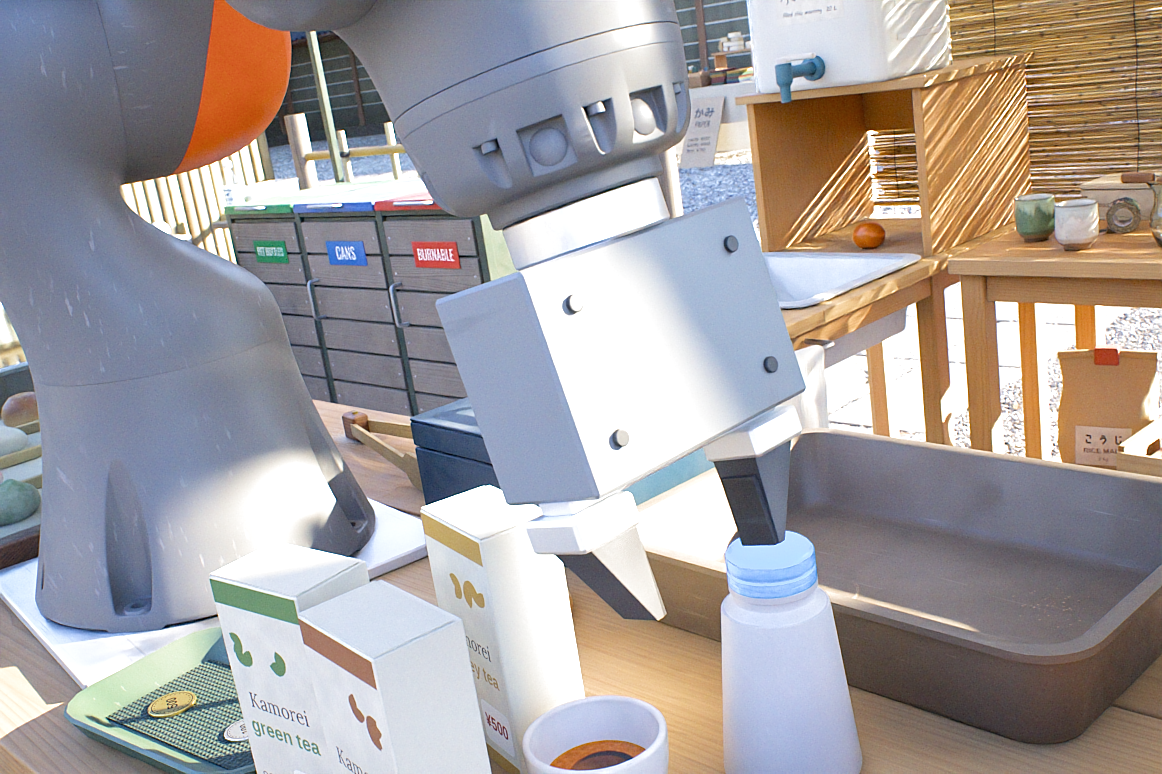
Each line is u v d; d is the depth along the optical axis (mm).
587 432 377
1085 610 633
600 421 381
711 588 644
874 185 2862
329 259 3725
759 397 426
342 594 491
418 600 476
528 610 545
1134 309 4383
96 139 738
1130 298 1967
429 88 377
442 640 450
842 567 725
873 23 2190
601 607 728
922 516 764
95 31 713
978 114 2352
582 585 762
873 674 581
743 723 519
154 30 724
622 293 393
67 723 685
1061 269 1994
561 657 559
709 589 646
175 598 767
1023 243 2173
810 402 1873
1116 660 538
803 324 1951
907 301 2218
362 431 1106
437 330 3438
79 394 768
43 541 816
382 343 3657
